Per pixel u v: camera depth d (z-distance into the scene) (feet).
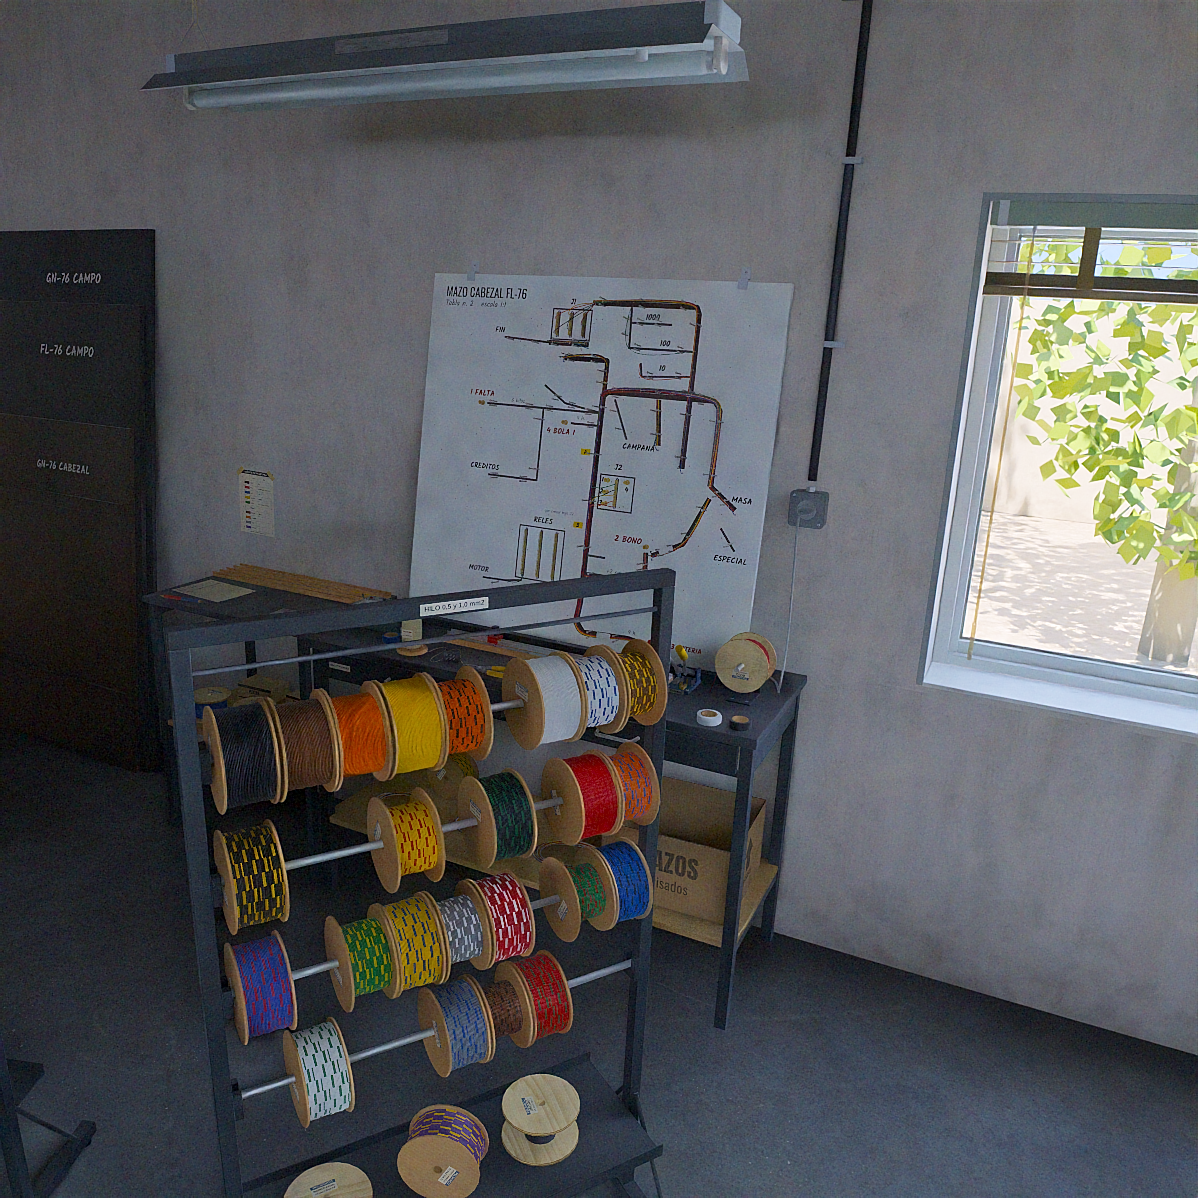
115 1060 7.038
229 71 6.302
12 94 10.577
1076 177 6.464
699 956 8.536
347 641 8.474
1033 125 6.498
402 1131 5.645
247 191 9.483
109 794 10.803
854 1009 7.938
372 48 5.988
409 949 4.595
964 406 7.289
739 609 7.812
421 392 9.164
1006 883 7.857
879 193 7.028
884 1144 6.613
